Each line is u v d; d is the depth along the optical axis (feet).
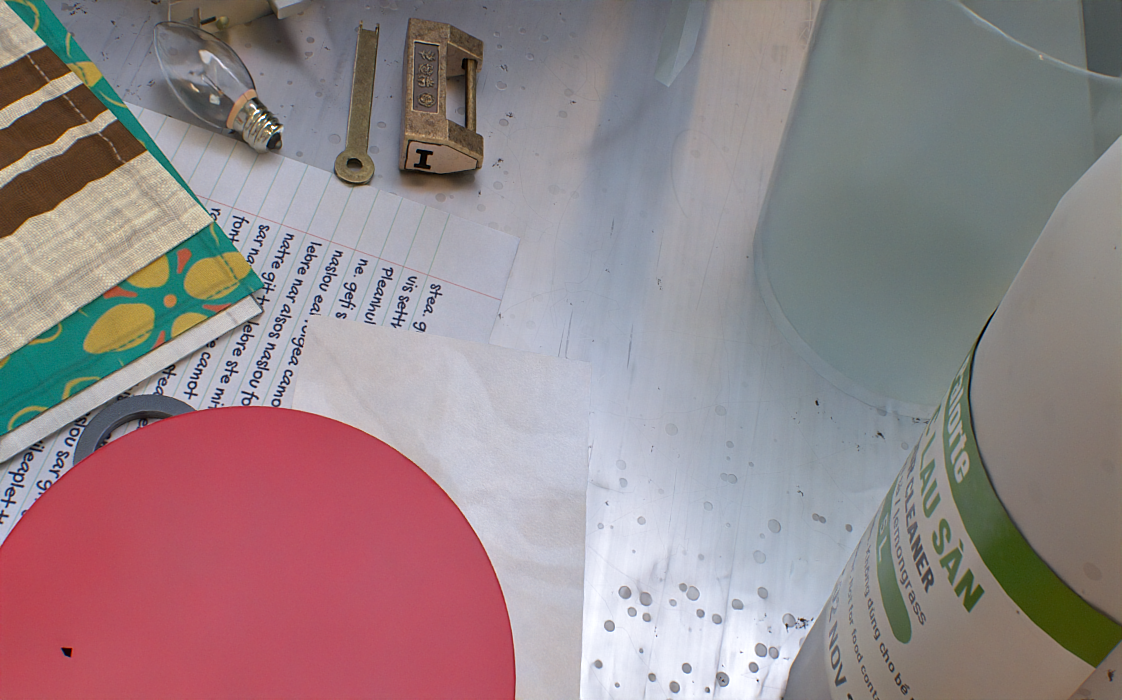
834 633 1.102
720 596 1.298
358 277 1.417
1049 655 0.874
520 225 1.499
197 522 0.780
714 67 1.694
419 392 1.353
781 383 1.448
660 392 1.413
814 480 1.389
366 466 0.820
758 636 1.282
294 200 1.456
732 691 1.247
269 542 0.782
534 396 1.379
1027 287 0.844
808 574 1.328
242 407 0.826
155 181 1.416
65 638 0.730
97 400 1.276
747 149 1.628
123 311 1.329
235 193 1.447
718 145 1.622
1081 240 0.793
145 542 0.768
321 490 0.806
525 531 1.294
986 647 0.911
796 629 1.294
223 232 1.403
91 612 0.741
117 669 0.727
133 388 1.298
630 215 1.537
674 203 1.559
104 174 1.409
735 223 1.560
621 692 1.227
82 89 1.465
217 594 0.759
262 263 1.404
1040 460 0.822
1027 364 0.825
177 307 1.343
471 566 0.797
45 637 0.729
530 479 1.326
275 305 1.379
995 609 0.890
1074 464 0.798
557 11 1.697
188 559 0.767
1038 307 0.820
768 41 1.739
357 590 0.776
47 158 1.406
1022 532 0.851
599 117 1.611
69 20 1.539
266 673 0.740
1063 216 0.828
